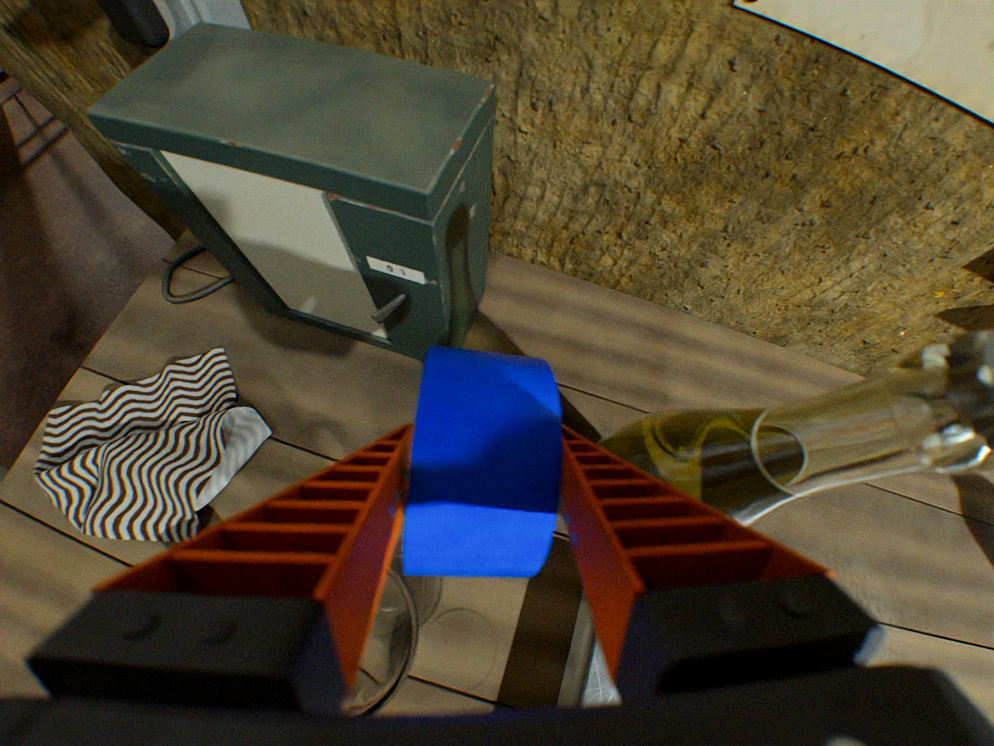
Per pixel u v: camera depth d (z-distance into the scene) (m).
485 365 0.130
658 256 0.375
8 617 0.254
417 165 0.172
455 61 0.260
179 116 0.172
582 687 0.249
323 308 0.333
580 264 0.422
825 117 0.219
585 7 0.208
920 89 0.185
